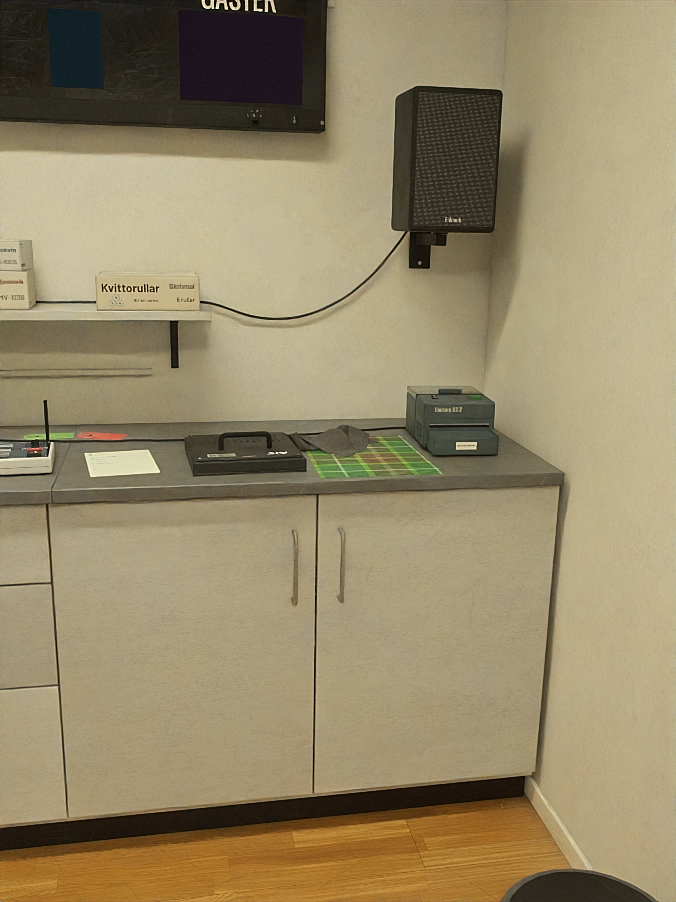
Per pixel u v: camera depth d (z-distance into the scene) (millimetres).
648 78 1688
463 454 2163
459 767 2222
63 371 2362
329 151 2367
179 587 1965
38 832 2119
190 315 2193
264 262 2409
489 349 2561
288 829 2207
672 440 1644
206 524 1940
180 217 2339
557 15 2063
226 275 2399
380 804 2278
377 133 2378
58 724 1994
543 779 2271
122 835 2163
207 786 2104
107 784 2054
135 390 2432
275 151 2342
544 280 2177
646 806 1774
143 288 2168
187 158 2306
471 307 2548
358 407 2561
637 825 1811
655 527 1710
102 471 1976
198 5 2151
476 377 2605
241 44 2190
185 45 2167
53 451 2018
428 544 2051
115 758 2041
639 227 1736
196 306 2202
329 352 2505
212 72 2194
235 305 2423
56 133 2234
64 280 2326
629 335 1785
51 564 1919
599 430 1921
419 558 2055
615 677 1883
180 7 2145
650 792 1757
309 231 2410
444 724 2182
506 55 2372
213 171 2326
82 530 1892
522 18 2261
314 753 2141
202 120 2219
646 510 1741
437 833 2204
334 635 2065
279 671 2062
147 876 2040
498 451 2225
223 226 2365
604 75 1854
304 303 2457
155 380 2435
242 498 1940
